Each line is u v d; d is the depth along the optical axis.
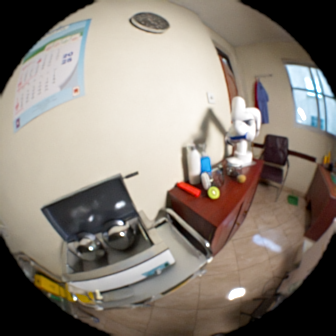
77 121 0.293
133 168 0.477
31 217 0.180
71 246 0.258
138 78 0.369
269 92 0.927
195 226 0.476
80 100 0.273
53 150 0.257
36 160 0.208
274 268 0.301
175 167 0.613
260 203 1.215
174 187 0.648
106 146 0.387
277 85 0.726
